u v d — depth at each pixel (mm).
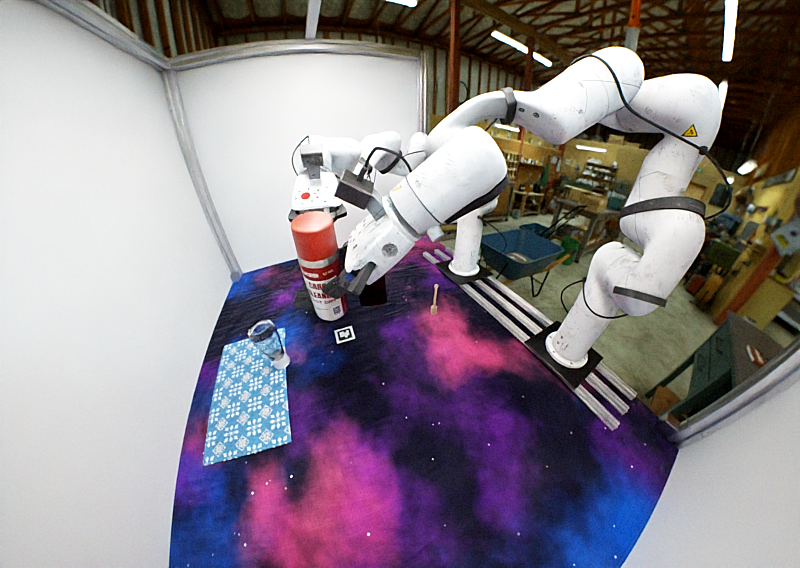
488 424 383
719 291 1832
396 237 245
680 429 250
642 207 226
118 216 259
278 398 425
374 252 255
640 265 230
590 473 271
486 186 210
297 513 251
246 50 422
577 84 160
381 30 3114
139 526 130
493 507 260
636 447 282
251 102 557
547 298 2144
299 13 2195
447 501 276
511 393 434
